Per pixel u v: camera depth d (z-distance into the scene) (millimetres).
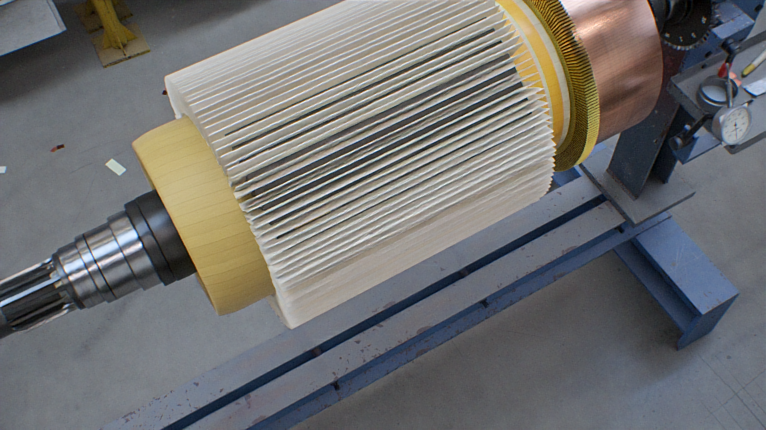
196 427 1644
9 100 2525
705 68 1505
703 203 2289
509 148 1121
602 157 1940
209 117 1028
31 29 2313
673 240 1988
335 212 1044
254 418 1651
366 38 1087
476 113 1117
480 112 1112
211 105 1029
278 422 1766
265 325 2123
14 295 1077
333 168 1048
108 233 1102
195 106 1034
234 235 1050
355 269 1107
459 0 1126
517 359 2062
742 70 1504
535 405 2000
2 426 1999
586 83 1151
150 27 2673
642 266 2085
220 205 1042
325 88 1055
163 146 1071
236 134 1013
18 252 2249
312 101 1042
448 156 1087
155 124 2468
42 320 1093
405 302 1875
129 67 2586
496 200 1159
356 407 2006
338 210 1047
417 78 1075
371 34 1087
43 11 2290
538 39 1164
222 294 1085
